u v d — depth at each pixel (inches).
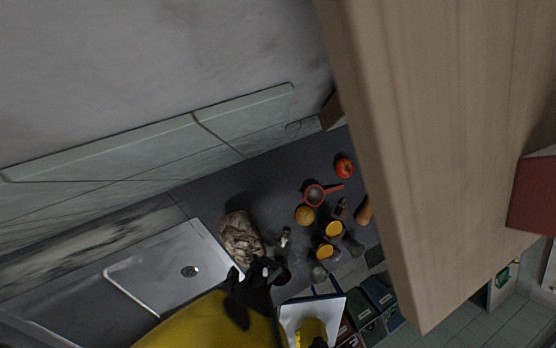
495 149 2.69
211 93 5.08
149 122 5.18
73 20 2.32
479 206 2.98
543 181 2.82
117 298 19.75
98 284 18.75
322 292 67.18
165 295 22.54
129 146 5.22
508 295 58.44
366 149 2.18
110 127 4.67
